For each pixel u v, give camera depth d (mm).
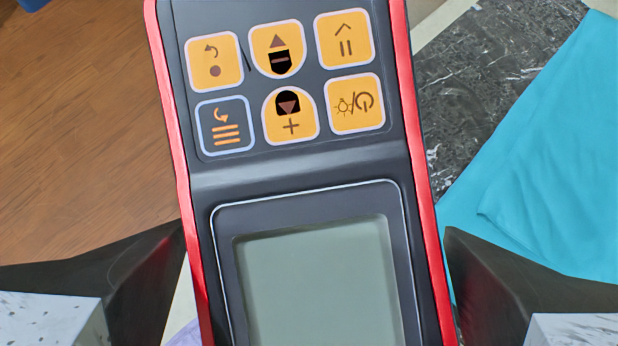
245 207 129
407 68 126
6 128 1435
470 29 497
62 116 1449
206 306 130
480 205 416
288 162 127
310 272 132
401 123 125
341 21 124
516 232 413
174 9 126
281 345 134
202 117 127
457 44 491
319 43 125
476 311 114
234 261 130
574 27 501
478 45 491
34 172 1392
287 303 133
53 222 1345
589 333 79
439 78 478
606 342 77
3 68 1501
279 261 133
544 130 441
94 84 1484
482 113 467
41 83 1484
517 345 90
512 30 498
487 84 477
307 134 126
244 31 125
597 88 458
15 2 1583
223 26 125
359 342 133
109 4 1579
